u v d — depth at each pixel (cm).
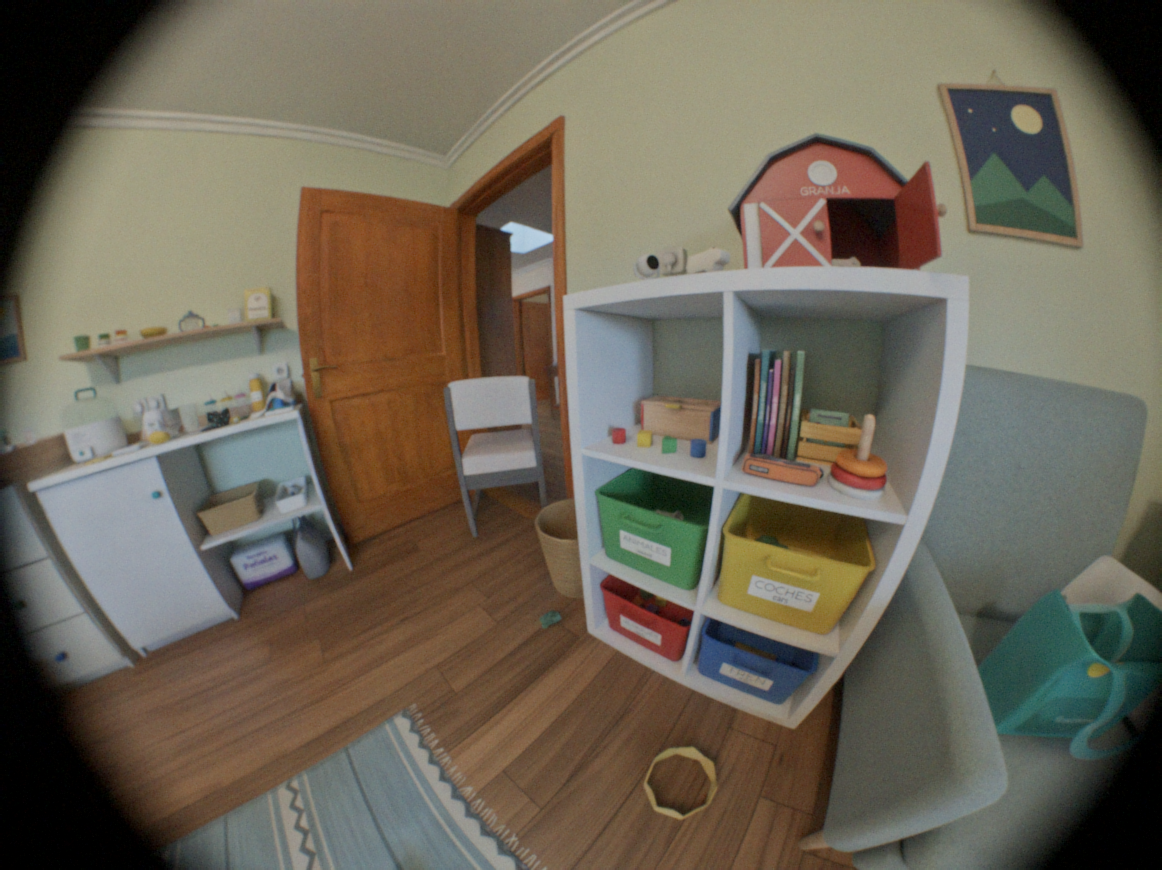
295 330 105.8
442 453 174.3
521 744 51.6
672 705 63.1
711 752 47.6
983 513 31.9
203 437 52.9
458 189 148.0
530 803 36.4
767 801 32.0
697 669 71.4
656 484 102.6
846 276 30.9
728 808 32.7
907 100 27.1
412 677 65.9
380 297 127.4
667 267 79.8
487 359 228.0
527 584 116.1
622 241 92.0
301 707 41.9
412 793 32.2
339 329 113.0
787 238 39.0
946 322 23.4
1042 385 22.4
